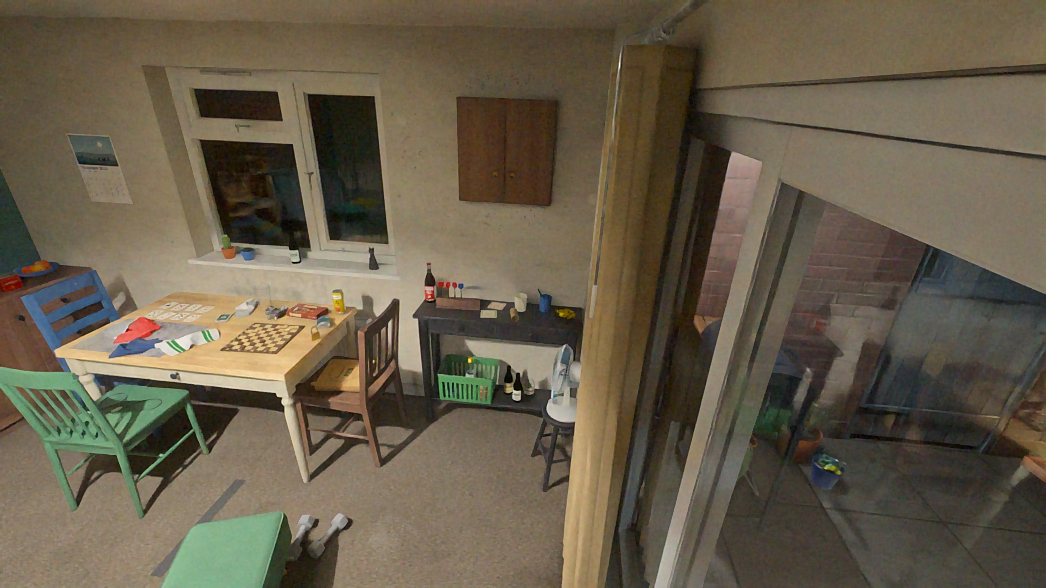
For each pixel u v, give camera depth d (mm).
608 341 1287
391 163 2549
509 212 2584
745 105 798
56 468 2168
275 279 2971
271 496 2387
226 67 2440
